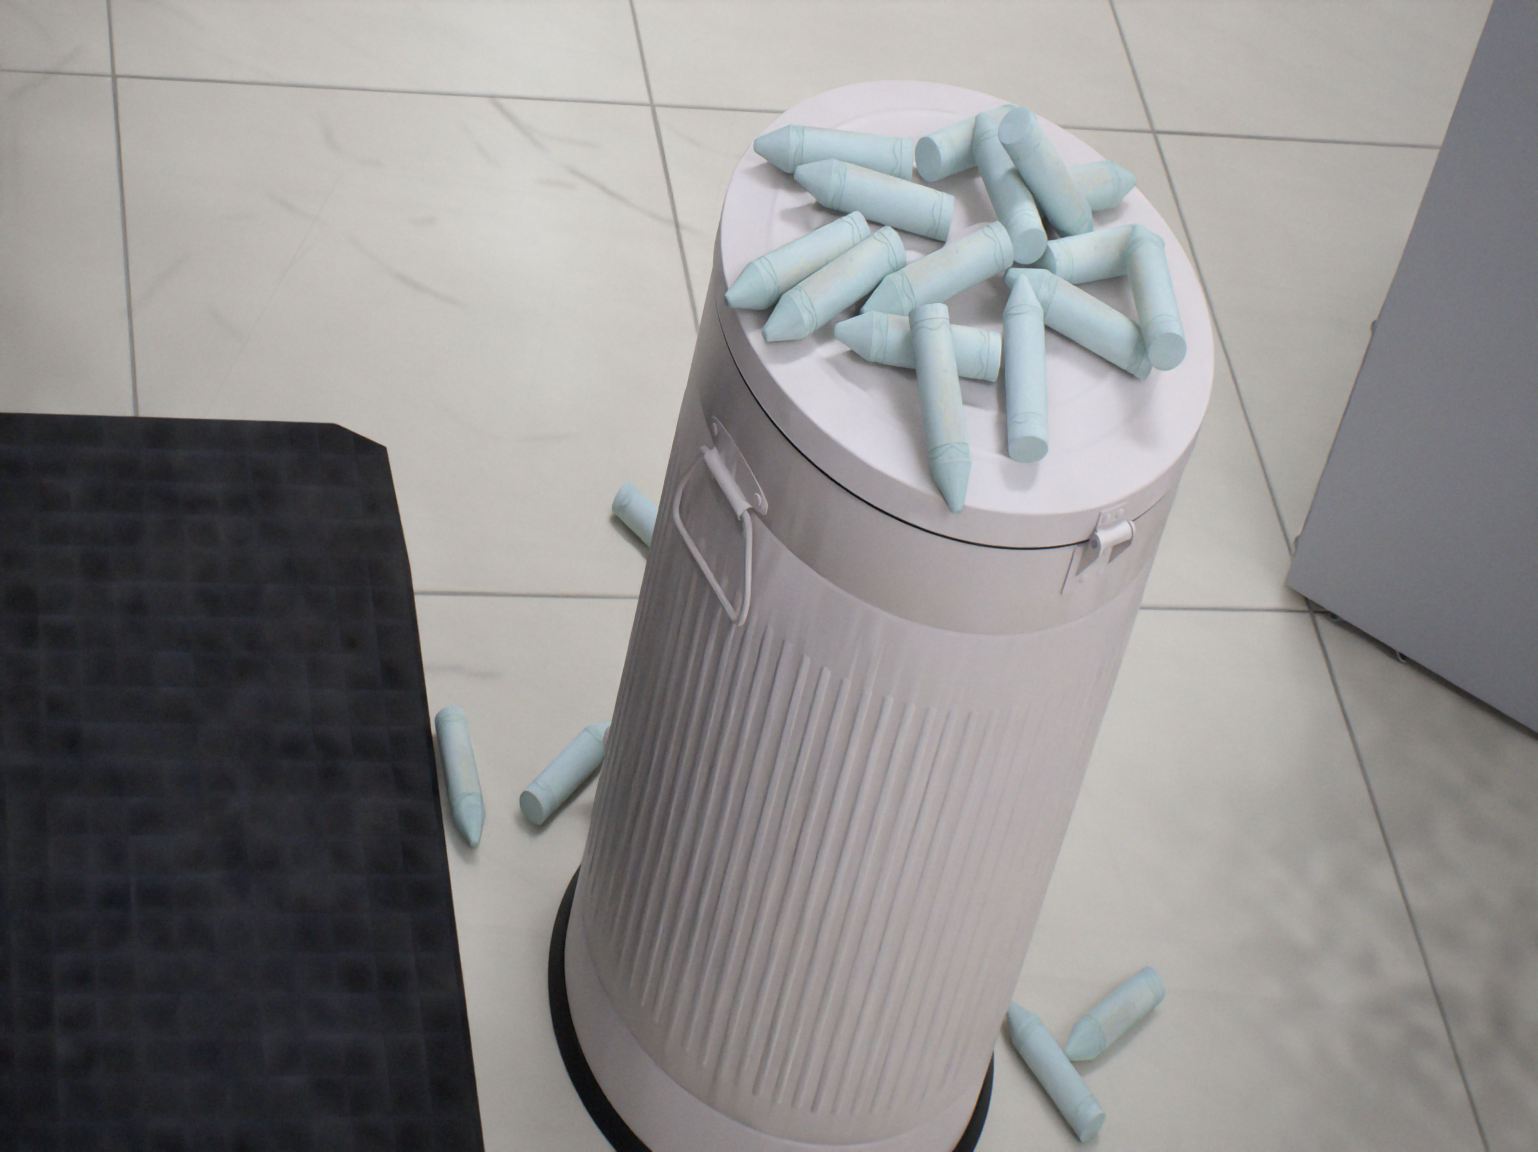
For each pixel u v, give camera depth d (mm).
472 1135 2525
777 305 2190
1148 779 2871
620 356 3060
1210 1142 2655
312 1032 2553
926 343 2150
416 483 2920
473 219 3132
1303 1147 2669
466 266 3093
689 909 2412
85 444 2867
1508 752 2969
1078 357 2229
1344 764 2923
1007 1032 2683
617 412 3017
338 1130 2506
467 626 2833
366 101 3202
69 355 2934
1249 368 3207
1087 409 2206
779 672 2267
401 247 3092
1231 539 3064
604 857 2508
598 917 2526
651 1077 2506
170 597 2783
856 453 2154
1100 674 2303
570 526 2924
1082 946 2750
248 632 2776
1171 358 2193
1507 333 2807
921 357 2151
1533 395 2821
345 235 3088
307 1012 2563
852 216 2230
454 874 2676
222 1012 2549
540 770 2755
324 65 3222
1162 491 2212
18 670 2708
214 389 2942
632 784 2441
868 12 3424
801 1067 2435
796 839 2325
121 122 3123
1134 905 2786
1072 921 2763
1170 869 2816
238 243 3056
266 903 2617
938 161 2284
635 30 3341
